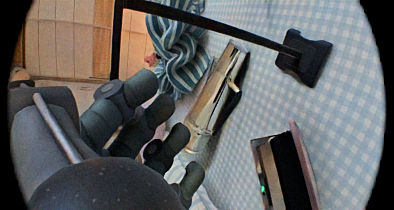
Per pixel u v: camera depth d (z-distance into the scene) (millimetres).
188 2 474
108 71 2706
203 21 162
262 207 306
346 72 188
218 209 439
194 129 417
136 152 100
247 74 352
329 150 205
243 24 367
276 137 244
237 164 377
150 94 95
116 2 89
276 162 240
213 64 395
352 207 170
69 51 2355
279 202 221
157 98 113
